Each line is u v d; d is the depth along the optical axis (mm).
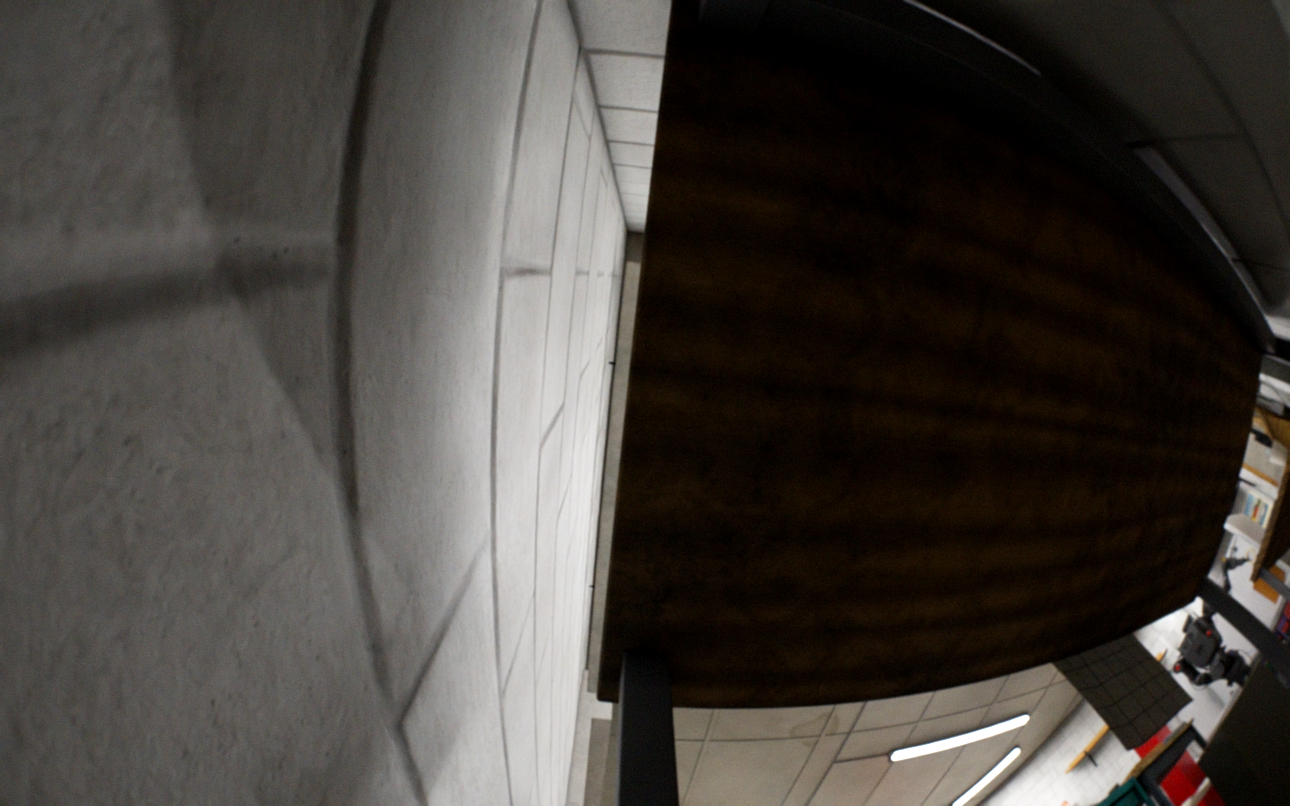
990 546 358
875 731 3797
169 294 64
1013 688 3816
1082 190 273
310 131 99
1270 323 273
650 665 362
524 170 341
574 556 1309
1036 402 323
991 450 334
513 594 478
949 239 292
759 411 325
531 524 562
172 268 64
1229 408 324
